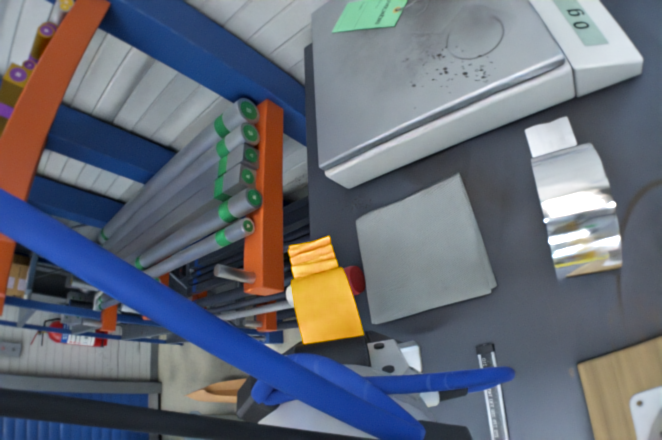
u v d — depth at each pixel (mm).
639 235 240
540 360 272
